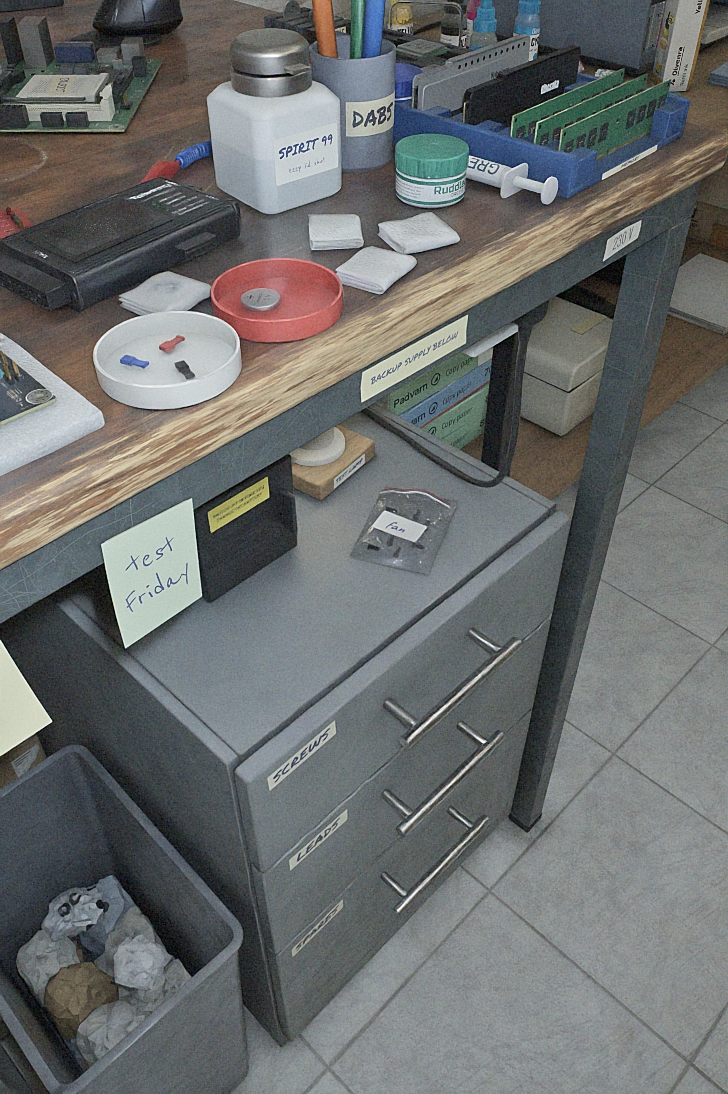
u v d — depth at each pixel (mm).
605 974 1132
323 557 816
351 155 581
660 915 1186
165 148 623
